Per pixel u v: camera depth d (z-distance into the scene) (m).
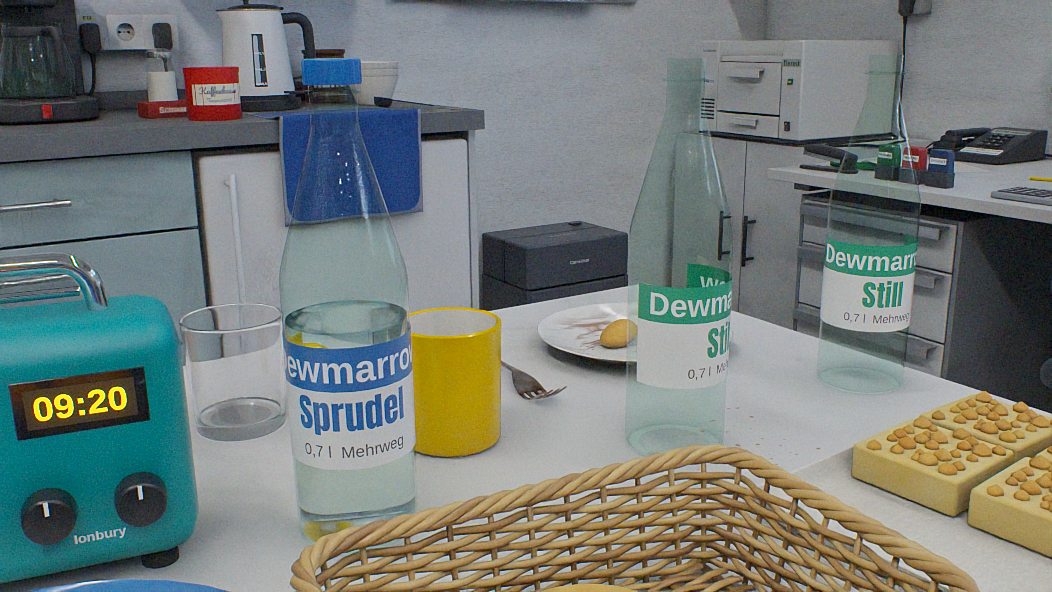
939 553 0.560
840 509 0.470
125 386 0.510
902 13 2.651
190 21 2.195
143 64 2.160
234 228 1.730
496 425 0.718
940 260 1.955
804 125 2.570
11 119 1.722
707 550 0.573
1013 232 2.009
